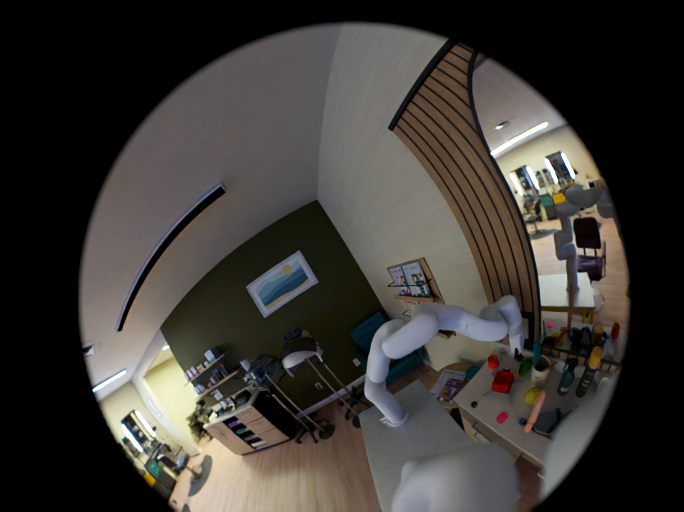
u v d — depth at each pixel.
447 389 0.903
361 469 0.984
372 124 0.519
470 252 0.602
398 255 1.197
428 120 0.308
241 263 1.872
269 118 0.500
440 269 0.863
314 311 2.145
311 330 2.149
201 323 1.746
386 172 0.729
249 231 1.718
